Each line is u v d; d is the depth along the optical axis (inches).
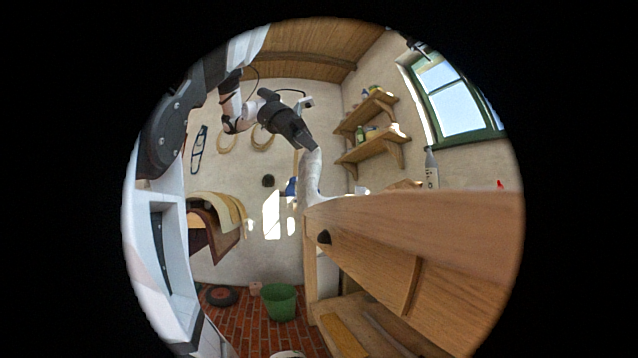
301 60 34.94
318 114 58.65
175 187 5.56
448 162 19.64
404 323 22.55
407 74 22.12
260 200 55.68
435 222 3.13
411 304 6.38
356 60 36.65
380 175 43.25
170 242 4.91
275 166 56.12
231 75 8.39
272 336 29.39
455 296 3.38
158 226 4.07
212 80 4.34
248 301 44.92
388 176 39.66
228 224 29.48
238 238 50.30
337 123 61.62
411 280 6.24
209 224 26.38
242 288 53.48
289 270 61.05
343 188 64.87
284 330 32.88
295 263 61.57
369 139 33.63
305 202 9.84
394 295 7.30
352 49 28.82
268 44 21.95
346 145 63.68
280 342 27.50
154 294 1.98
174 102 2.05
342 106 61.48
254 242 56.14
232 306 39.14
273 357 16.95
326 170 62.13
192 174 43.05
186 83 2.03
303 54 32.26
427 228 3.42
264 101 11.74
